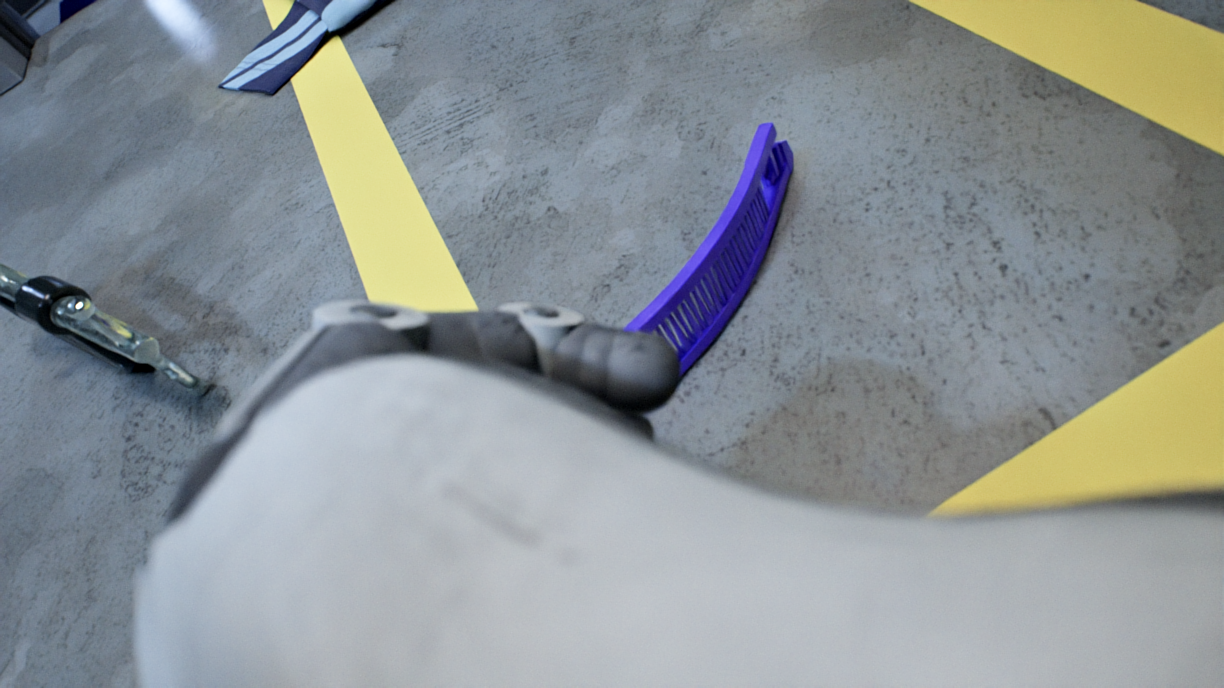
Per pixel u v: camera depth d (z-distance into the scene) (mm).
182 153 384
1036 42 212
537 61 307
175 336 291
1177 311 156
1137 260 166
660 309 177
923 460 158
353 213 293
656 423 188
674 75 267
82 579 233
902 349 175
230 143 370
